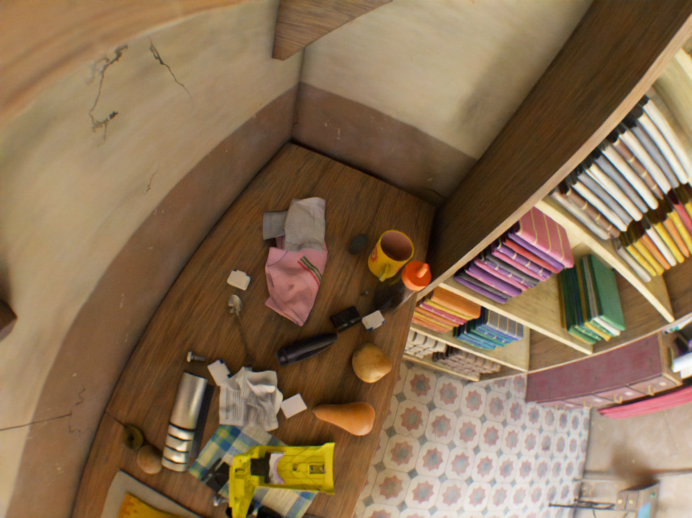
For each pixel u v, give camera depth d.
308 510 0.372
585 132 0.288
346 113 0.740
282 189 0.733
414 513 1.001
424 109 0.656
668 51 0.115
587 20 0.281
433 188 0.866
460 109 0.620
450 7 0.418
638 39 0.159
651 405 0.853
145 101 0.252
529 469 1.233
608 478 1.004
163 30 0.206
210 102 0.387
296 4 0.372
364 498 1.006
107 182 0.252
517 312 0.726
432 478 1.125
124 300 0.367
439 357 1.295
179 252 0.508
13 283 0.135
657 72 0.147
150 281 0.434
